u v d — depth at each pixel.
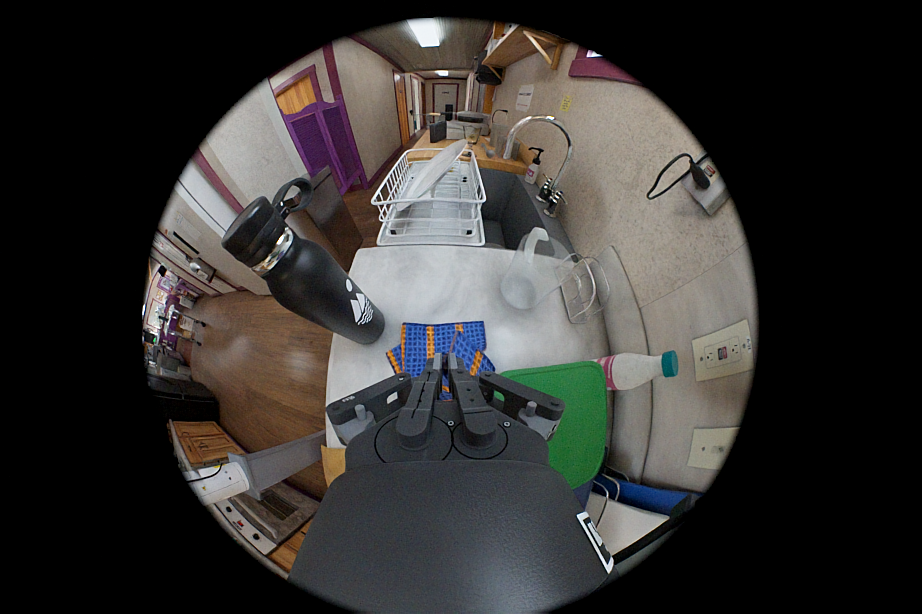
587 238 0.356
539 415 0.072
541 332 0.293
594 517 0.106
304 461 0.348
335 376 0.254
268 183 0.462
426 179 0.349
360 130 1.112
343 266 1.313
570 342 0.289
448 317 0.297
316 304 0.124
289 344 1.135
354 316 0.185
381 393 0.084
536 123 0.382
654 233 0.146
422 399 0.074
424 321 0.293
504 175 0.583
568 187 0.375
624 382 0.154
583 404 0.158
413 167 0.536
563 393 0.163
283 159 0.466
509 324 0.296
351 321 0.185
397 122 1.928
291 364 1.081
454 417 0.069
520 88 0.312
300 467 0.313
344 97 0.513
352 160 1.406
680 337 0.113
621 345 0.249
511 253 0.351
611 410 0.240
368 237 1.524
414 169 0.530
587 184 0.290
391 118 1.642
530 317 0.302
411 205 0.401
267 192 0.491
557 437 0.146
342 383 0.251
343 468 0.195
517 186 0.582
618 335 0.260
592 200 0.295
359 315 0.195
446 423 0.065
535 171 0.478
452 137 0.678
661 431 0.108
